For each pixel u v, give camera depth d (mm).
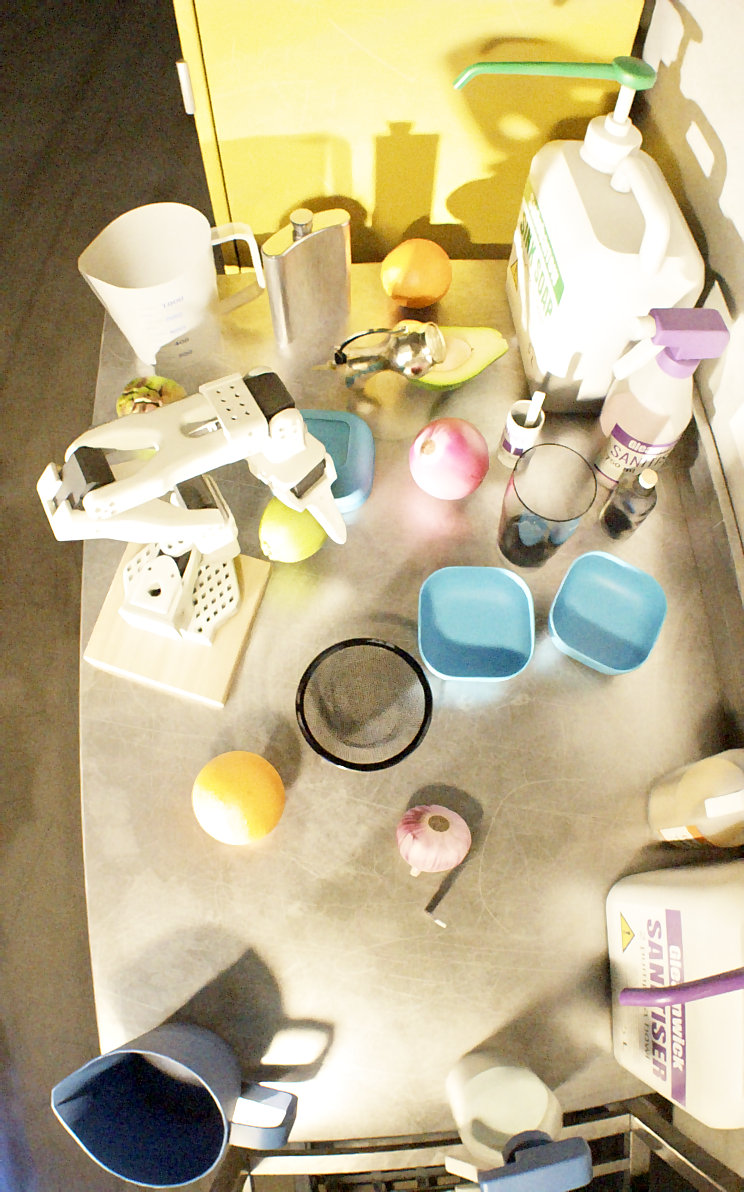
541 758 676
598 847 650
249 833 599
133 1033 597
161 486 508
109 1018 601
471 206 858
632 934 549
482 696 695
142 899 638
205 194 2019
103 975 615
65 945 1401
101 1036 596
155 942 626
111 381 804
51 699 1565
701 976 420
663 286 584
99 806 664
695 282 581
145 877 645
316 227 692
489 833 656
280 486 598
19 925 1411
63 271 1937
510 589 705
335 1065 590
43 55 2364
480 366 768
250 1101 552
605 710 689
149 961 620
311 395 794
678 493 758
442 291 786
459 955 622
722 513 664
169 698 696
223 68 636
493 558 736
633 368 593
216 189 804
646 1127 625
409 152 771
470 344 778
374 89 680
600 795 665
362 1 570
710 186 597
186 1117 569
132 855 651
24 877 1445
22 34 2450
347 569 734
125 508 507
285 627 716
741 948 403
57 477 506
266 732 686
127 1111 527
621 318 625
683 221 594
